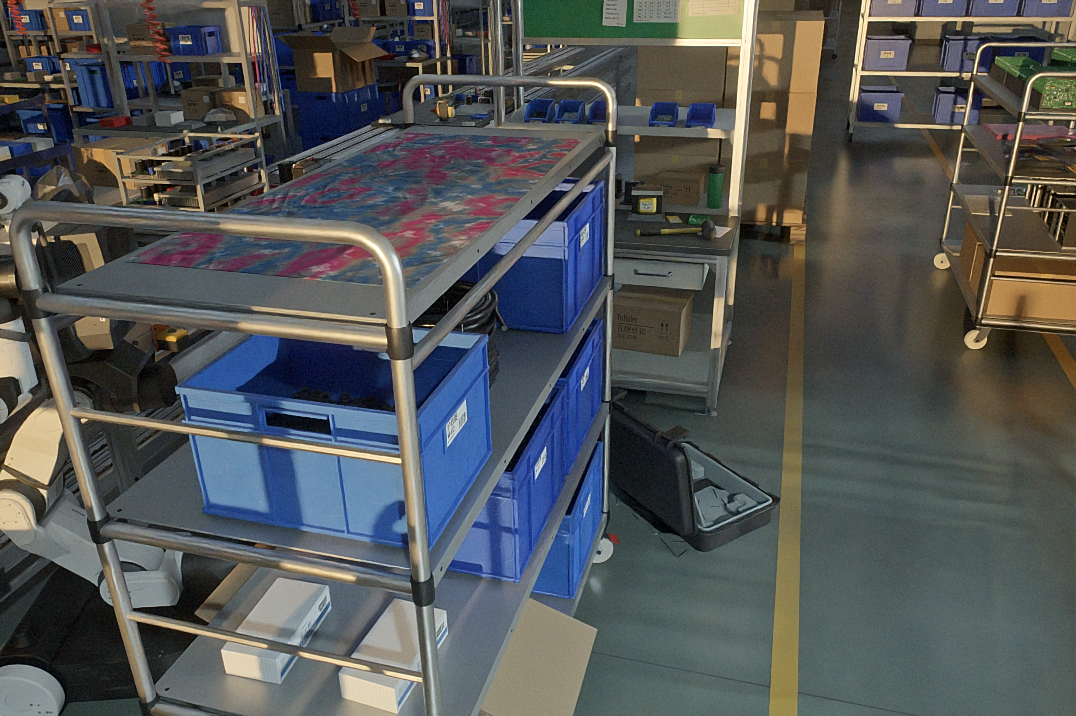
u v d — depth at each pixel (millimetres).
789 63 5317
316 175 1848
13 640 2225
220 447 1338
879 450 3381
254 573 1886
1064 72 3603
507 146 2087
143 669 1531
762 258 5496
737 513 2950
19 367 1825
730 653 2422
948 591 2638
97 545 1413
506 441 1602
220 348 3257
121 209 1128
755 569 2748
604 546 2763
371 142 5565
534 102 3936
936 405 3702
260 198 1680
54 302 1222
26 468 2155
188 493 1466
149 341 2879
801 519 2983
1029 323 4053
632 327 3888
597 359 2462
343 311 1140
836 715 2220
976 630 2486
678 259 3410
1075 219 3903
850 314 4634
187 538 1360
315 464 1297
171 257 1357
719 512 3005
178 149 3791
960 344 4261
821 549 2833
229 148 3626
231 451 1334
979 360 4094
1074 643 2433
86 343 1993
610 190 2302
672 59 5495
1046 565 2739
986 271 4015
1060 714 2210
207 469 1365
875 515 2996
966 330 4414
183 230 1111
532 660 1902
